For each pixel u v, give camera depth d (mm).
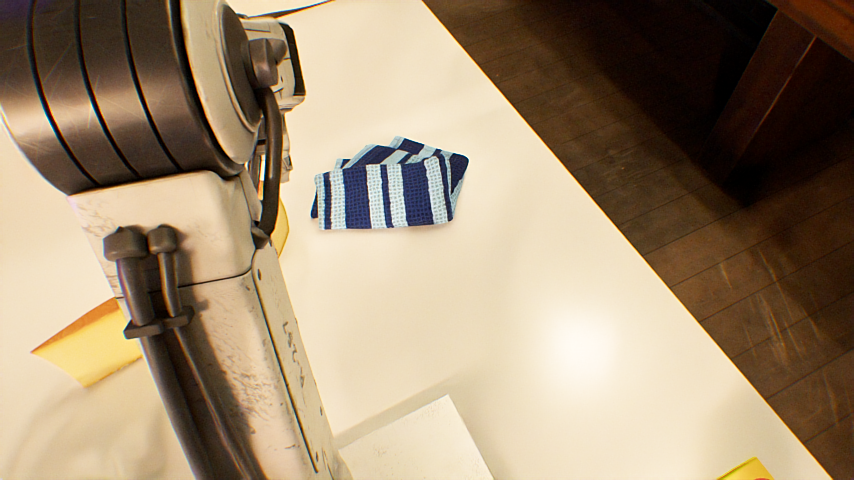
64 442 678
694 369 712
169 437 678
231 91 173
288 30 385
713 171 1826
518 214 850
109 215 177
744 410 683
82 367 683
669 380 705
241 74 179
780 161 1877
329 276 797
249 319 198
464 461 639
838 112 1804
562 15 2332
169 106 160
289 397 221
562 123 1993
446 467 636
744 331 1546
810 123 1766
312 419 247
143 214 178
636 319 752
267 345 205
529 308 764
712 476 642
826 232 1719
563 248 815
